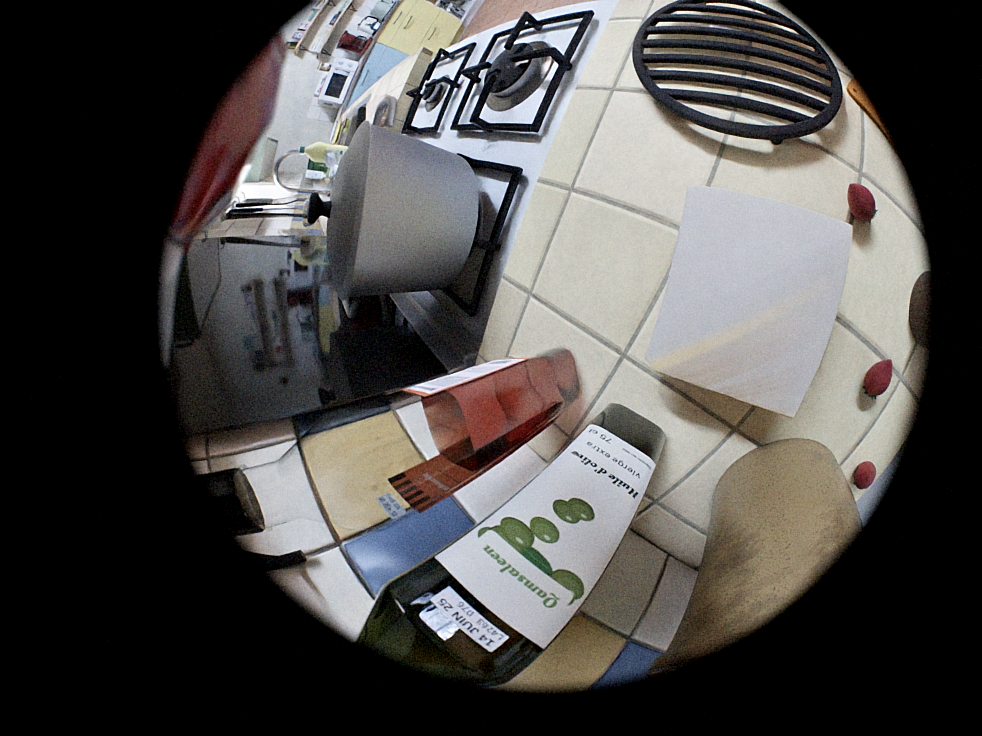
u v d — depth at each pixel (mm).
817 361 81
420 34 1375
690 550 155
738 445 139
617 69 161
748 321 103
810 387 108
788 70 76
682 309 123
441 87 393
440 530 142
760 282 99
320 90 1188
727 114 121
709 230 111
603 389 206
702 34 100
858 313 84
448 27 1486
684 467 165
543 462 245
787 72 70
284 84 939
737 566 55
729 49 92
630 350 189
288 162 1494
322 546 82
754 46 85
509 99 285
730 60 94
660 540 175
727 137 126
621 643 74
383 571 92
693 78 116
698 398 159
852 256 84
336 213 191
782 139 95
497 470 217
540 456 257
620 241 186
